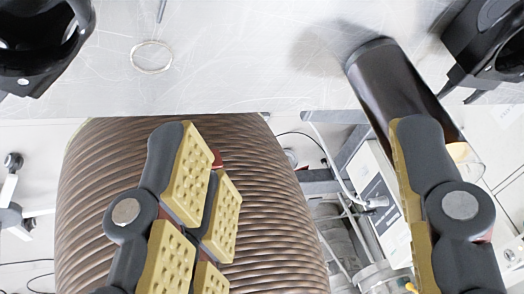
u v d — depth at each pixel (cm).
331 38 37.8
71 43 26.0
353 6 35.6
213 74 37.4
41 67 26.3
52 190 186.9
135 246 10.6
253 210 53.1
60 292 53.7
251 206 53.4
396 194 165.5
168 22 31.9
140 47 33.0
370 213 174.1
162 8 30.4
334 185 204.6
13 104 34.1
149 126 58.1
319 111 157.8
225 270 48.0
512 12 35.1
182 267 11.2
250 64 37.6
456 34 39.7
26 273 240.2
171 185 11.4
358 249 286.2
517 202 119.7
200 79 37.4
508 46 43.5
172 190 11.3
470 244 9.8
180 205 11.6
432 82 47.3
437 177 10.8
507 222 122.7
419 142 11.4
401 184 11.4
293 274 51.5
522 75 41.1
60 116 36.4
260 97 41.5
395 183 168.8
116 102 36.9
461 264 9.5
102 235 50.6
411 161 11.2
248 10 33.0
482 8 37.6
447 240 9.8
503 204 123.7
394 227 165.8
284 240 53.1
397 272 206.5
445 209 10.1
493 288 9.3
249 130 62.6
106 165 55.5
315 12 35.0
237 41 35.2
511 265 112.0
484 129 127.8
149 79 35.8
